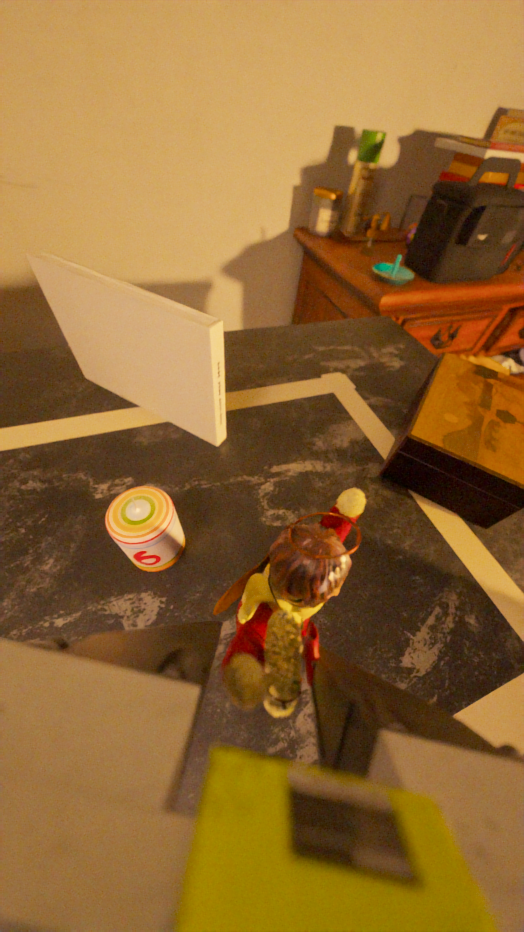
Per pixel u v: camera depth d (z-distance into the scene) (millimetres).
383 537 298
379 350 520
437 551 294
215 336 243
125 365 329
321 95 672
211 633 100
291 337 518
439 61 699
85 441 336
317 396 425
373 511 316
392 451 334
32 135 571
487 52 717
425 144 819
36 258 280
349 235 823
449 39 676
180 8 524
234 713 205
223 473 327
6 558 252
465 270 667
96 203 675
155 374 312
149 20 522
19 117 551
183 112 617
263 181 753
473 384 353
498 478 269
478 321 807
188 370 280
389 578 273
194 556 268
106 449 332
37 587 240
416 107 750
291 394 422
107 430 348
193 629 100
